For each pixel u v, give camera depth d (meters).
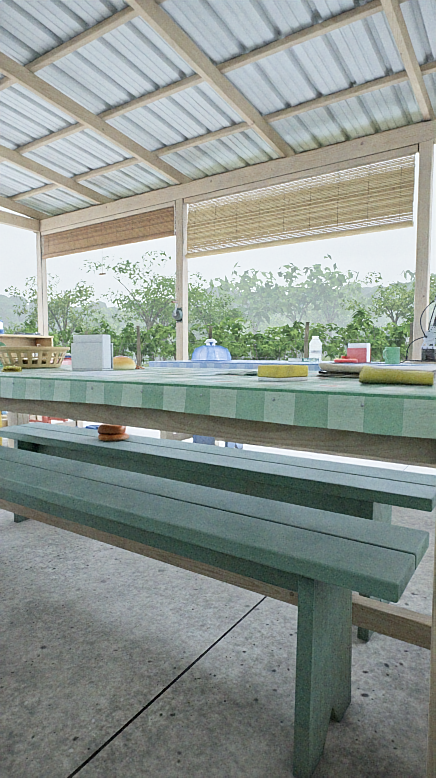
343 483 1.322
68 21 2.839
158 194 4.807
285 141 4.124
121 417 1.146
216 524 1.004
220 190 4.393
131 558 1.831
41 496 1.276
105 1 2.700
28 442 2.243
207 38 2.924
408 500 1.210
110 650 1.265
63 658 1.231
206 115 3.744
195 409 0.924
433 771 0.761
